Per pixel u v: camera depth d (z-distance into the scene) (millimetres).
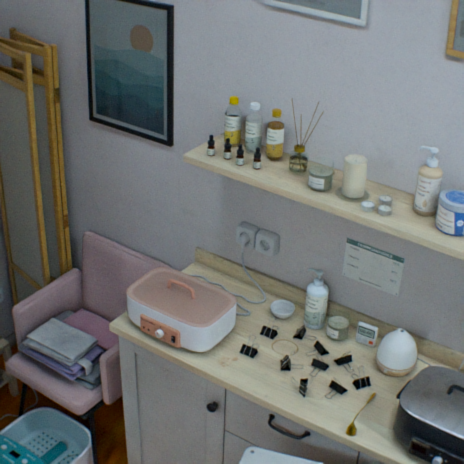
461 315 2464
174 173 2938
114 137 3044
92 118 3047
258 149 2465
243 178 2464
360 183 2323
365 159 2325
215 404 2588
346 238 2605
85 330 3203
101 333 3191
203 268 3004
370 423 2321
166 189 2996
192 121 2783
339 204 2321
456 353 2513
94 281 3342
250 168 2499
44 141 3099
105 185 3188
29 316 3167
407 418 2161
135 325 2698
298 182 2429
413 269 2502
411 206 2325
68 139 3206
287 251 2778
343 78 2366
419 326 2578
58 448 3221
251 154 2584
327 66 2381
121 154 3060
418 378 2261
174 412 2763
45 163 3152
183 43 2662
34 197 3118
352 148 2452
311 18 2341
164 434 2859
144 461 3021
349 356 2551
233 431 2604
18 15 3081
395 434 2230
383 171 2420
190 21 2606
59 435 3326
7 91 3020
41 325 3114
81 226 3387
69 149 3227
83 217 3354
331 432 2293
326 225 2633
